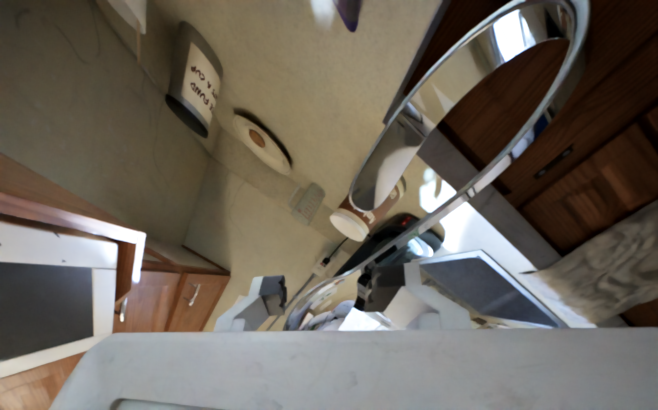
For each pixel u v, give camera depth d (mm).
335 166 526
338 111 369
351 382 50
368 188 67
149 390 65
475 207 394
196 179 778
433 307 60
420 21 212
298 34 290
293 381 54
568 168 365
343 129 400
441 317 58
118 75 418
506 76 305
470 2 277
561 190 373
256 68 385
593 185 365
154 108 509
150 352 71
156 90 488
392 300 74
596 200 376
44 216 184
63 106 387
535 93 310
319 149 500
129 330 596
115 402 68
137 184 604
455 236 507
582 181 362
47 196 201
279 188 776
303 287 1028
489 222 406
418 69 318
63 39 338
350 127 386
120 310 446
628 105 313
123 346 76
